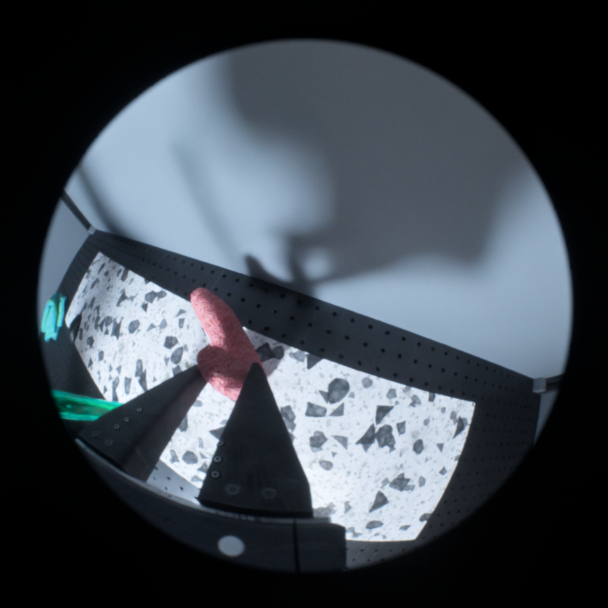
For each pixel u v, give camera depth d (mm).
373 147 81
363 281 198
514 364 189
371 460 181
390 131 67
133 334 251
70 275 340
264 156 109
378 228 133
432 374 224
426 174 80
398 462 176
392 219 120
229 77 51
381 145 77
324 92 58
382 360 236
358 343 247
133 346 243
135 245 345
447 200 87
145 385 218
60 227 265
